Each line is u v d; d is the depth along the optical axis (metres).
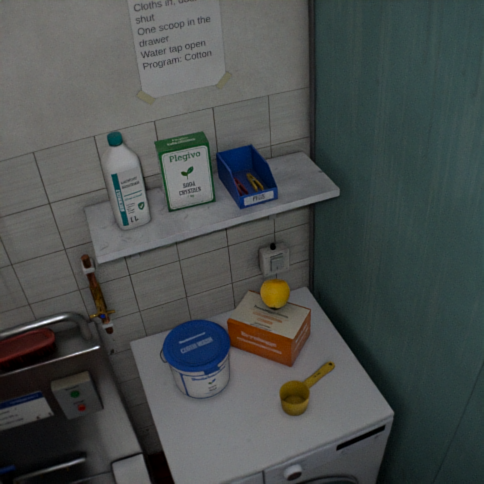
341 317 1.677
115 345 1.696
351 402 1.418
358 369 1.503
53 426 1.633
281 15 1.265
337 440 1.347
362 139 1.241
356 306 1.544
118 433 1.772
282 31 1.292
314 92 1.401
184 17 1.181
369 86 1.140
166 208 1.340
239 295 1.772
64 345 1.516
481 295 0.969
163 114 1.307
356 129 1.254
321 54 1.303
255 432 1.365
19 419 1.557
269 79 1.358
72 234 1.405
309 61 1.365
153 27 1.168
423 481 1.404
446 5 0.825
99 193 1.366
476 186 0.901
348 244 1.482
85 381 1.511
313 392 1.453
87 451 1.771
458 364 1.103
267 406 1.427
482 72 0.800
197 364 1.367
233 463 1.297
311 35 1.308
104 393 1.628
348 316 1.621
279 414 1.405
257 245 1.674
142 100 1.265
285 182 1.400
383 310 1.385
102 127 1.266
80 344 1.516
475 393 1.064
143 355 1.590
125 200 1.228
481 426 1.068
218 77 1.302
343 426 1.361
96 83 1.197
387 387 1.484
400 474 1.547
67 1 1.063
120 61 1.188
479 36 0.778
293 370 1.517
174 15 1.170
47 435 1.649
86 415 1.659
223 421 1.397
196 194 1.319
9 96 1.133
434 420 1.265
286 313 1.544
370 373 1.575
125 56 1.186
